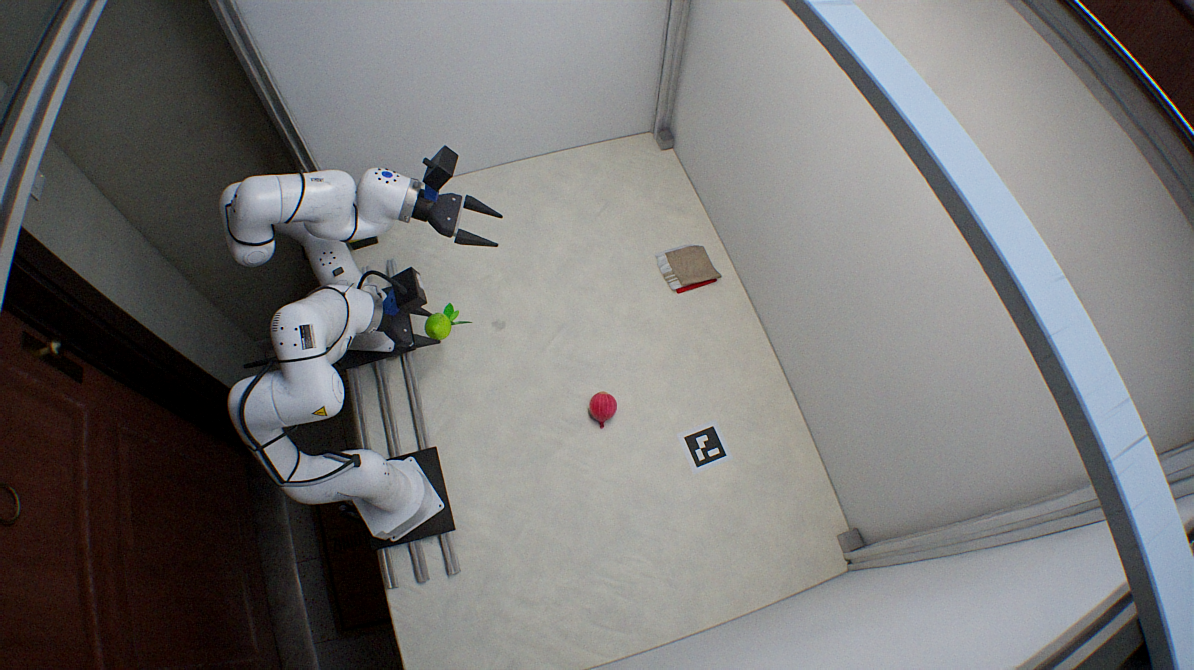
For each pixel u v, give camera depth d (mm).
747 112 1084
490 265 1374
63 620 863
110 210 1306
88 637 919
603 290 1343
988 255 230
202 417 1736
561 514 1125
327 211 881
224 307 1910
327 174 874
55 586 880
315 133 1216
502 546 1097
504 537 1105
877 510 981
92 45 932
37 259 949
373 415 1214
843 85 771
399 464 1066
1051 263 220
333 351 856
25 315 997
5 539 784
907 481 870
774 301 1213
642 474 1159
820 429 1145
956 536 706
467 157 1452
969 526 674
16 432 908
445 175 912
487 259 1382
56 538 937
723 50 1091
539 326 1304
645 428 1201
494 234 1413
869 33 288
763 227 1169
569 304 1327
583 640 1017
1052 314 209
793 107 922
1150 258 379
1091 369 197
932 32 568
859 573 971
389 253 1393
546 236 1409
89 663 886
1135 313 408
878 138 736
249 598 1697
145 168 1279
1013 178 526
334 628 1783
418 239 1410
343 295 858
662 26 1242
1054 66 424
